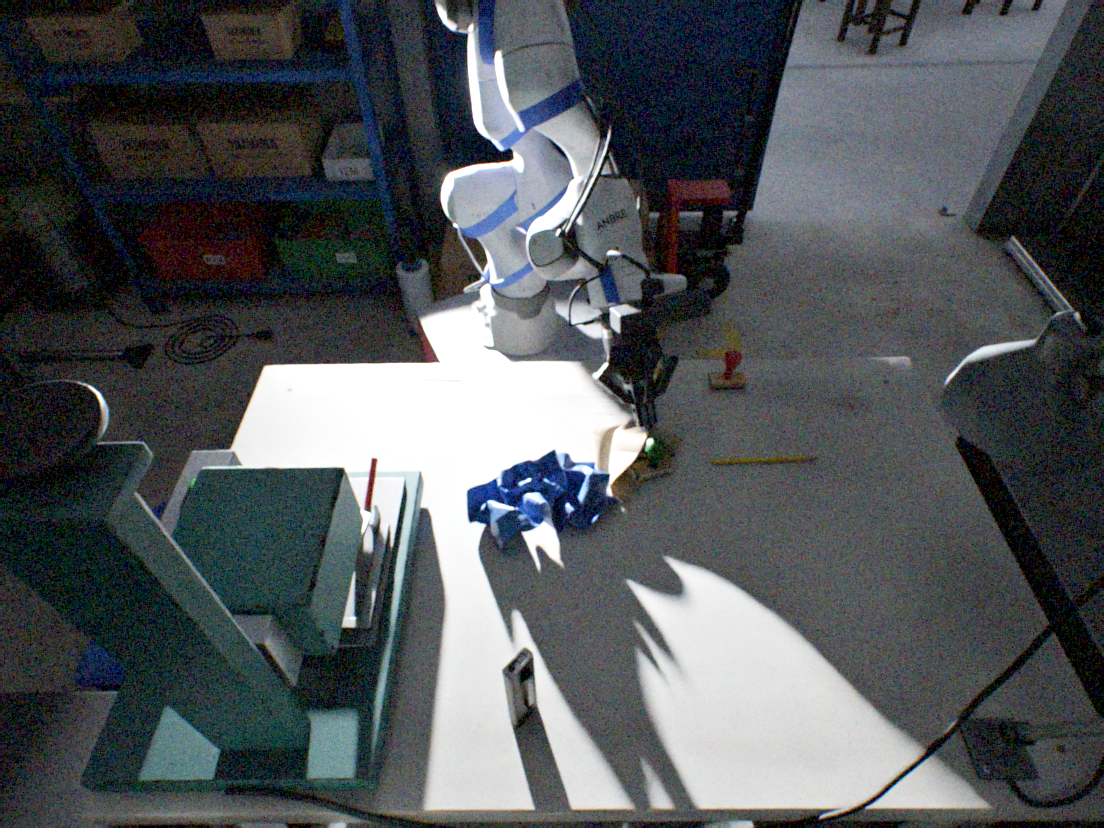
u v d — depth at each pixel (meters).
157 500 2.036
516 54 0.918
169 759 0.716
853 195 3.130
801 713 0.774
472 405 1.107
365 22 2.237
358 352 2.463
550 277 0.993
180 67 2.006
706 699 0.786
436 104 2.595
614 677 0.805
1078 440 0.623
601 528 0.944
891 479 0.992
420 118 2.534
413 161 2.645
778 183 3.215
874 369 1.146
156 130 2.210
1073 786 0.720
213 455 0.916
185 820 0.731
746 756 0.745
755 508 0.962
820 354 2.412
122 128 2.206
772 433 1.055
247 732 0.678
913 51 4.253
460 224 1.230
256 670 0.606
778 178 3.246
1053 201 2.786
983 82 3.925
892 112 3.692
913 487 0.982
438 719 0.776
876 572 0.892
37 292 2.556
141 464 0.434
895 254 2.808
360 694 0.757
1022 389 0.637
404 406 1.108
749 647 0.827
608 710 0.780
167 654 0.544
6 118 2.481
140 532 0.441
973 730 0.751
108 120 2.231
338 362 2.429
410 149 2.593
